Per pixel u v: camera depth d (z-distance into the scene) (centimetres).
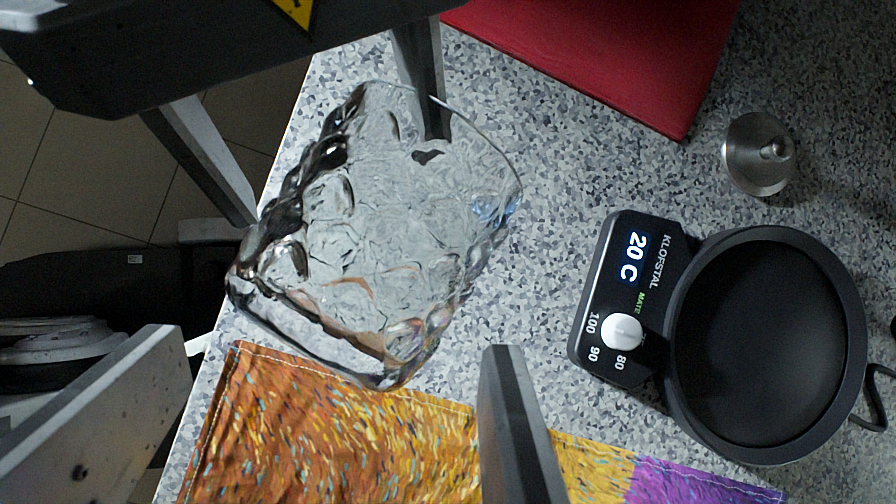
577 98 33.8
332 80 30.6
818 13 38.1
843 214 38.1
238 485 28.8
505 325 32.4
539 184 33.1
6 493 6.5
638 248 32.4
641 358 32.4
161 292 94.9
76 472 7.8
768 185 35.9
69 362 50.6
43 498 7.2
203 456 28.5
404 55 14.6
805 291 35.3
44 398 46.5
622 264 32.2
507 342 32.4
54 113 106.8
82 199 107.6
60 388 48.7
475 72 32.4
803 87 37.6
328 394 30.0
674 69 34.7
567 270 33.4
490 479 8.7
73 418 7.8
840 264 35.2
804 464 36.8
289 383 29.6
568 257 33.4
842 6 38.6
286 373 29.5
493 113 32.6
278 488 29.3
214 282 92.1
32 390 47.5
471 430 31.6
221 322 29.0
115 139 109.2
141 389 9.6
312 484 29.6
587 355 31.7
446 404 31.3
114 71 9.8
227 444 28.8
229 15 9.8
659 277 32.8
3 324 76.3
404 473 30.7
